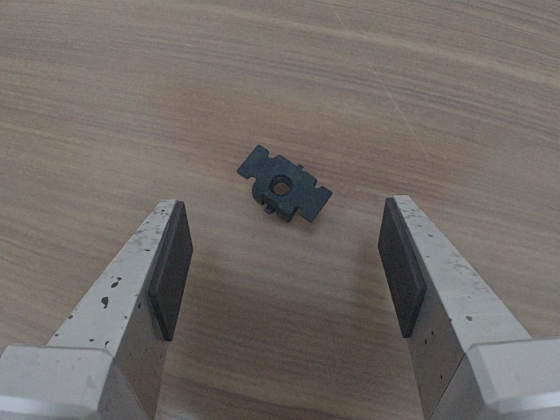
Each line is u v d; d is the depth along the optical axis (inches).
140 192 5.28
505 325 2.59
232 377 4.60
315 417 4.44
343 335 4.69
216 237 5.07
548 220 4.97
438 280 3.00
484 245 4.92
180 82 5.74
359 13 6.00
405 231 3.67
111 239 5.11
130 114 5.62
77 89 5.80
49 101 5.76
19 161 5.50
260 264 4.96
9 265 5.06
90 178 5.37
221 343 4.71
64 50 6.03
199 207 5.19
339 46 5.82
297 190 4.73
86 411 2.05
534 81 5.58
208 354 4.68
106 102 5.70
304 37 5.89
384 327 4.69
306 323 4.74
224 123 5.52
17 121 5.69
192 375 4.62
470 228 4.99
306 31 5.92
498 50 5.75
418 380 3.30
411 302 3.29
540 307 4.67
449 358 2.66
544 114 5.42
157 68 5.83
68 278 4.99
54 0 6.38
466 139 5.34
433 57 5.73
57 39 6.11
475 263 4.86
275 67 5.75
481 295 2.84
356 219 5.07
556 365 2.12
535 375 2.09
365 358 4.60
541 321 4.62
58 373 2.19
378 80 5.64
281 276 4.91
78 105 5.71
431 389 2.98
